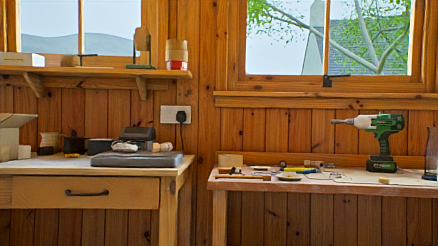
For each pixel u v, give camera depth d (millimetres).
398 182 1496
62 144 2066
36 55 1931
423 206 2024
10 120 1530
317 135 2032
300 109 2033
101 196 1427
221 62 2027
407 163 2005
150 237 2064
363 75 2072
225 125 2043
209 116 2045
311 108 2029
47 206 1432
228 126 2043
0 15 2084
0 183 1455
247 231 2048
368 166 1801
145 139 1828
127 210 2062
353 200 2032
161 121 2017
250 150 2042
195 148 2048
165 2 2031
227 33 2026
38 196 1433
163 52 2034
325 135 2031
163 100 2050
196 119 2046
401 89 2038
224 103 2030
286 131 2036
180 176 1679
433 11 2030
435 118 2017
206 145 2047
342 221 2035
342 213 2034
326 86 2043
